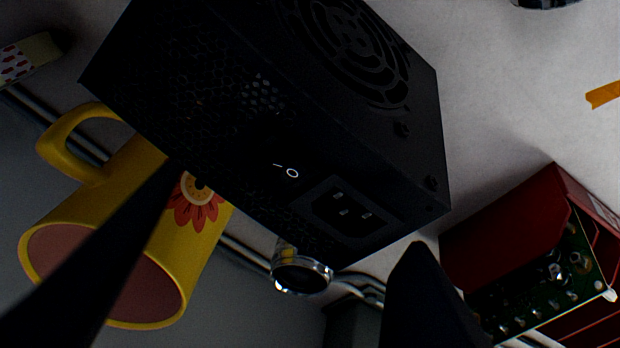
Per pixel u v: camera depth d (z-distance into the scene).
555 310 0.170
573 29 0.204
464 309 0.054
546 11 0.201
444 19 0.204
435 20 0.204
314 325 0.295
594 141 0.231
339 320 0.284
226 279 0.274
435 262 0.063
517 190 0.242
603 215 0.225
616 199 0.250
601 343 0.230
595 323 0.219
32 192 0.220
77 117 0.151
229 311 0.257
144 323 0.160
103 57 0.103
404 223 0.117
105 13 0.209
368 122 0.118
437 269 0.061
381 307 0.295
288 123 0.117
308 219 0.118
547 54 0.210
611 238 0.224
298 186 0.113
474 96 0.220
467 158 0.237
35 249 0.148
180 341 0.221
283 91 0.104
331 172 0.112
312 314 0.302
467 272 0.218
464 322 0.051
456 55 0.211
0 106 0.239
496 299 0.202
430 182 0.119
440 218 0.257
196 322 0.236
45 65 0.212
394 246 0.270
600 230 0.234
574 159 0.236
